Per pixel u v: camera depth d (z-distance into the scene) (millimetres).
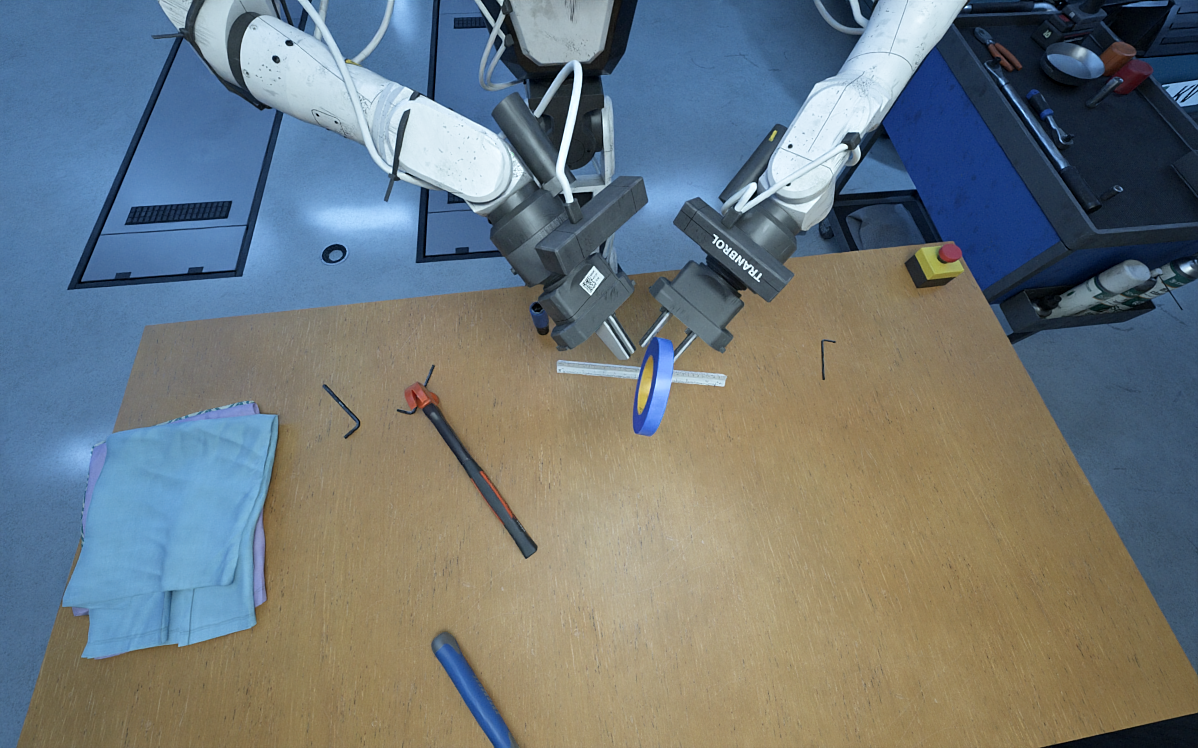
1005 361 838
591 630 639
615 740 589
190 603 618
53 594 1311
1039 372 1720
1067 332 1798
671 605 655
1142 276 960
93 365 1599
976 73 1101
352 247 1843
